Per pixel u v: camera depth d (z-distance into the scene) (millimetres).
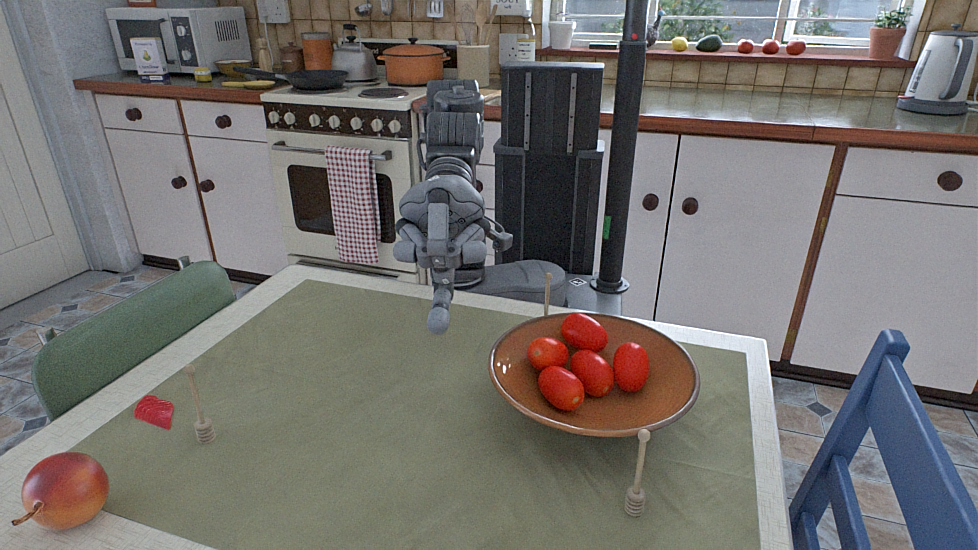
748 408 797
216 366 887
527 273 1248
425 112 1060
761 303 1983
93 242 2857
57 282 2779
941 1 1941
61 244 2771
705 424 769
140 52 2420
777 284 1939
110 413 792
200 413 725
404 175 2139
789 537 613
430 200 656
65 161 2673
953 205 1692
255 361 899
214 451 726
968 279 1749
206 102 2376
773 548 601
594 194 1356
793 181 1791
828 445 762
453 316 1019
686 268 2017
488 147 2065
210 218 2637
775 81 2193
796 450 1790
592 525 626
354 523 629
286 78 2199
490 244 2227
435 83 1027
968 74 1771
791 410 1958
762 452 724
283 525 627
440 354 915
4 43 2426
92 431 760
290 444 737
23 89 2519
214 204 2594
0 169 2489
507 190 1380
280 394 826
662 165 1897
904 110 1875
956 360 1857
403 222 692
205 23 2525
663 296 2088
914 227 1737
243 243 2636
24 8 2399
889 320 1872
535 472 694
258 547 602
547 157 1327
